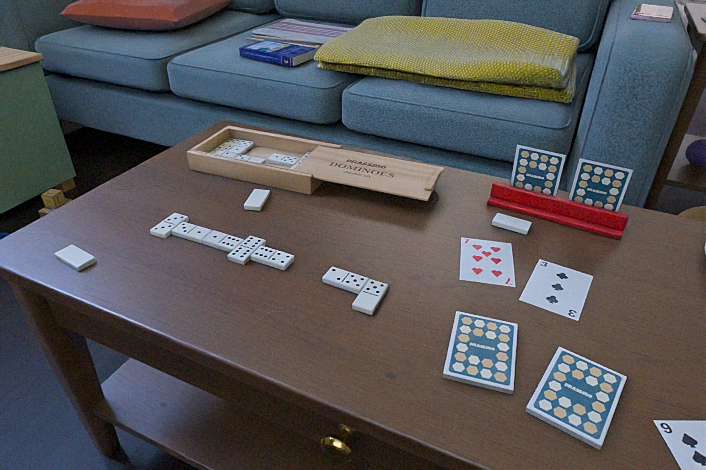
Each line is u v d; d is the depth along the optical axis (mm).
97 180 1671
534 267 610
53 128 1502
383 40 1307
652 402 449
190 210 707
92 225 672
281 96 1248
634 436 421
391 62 1159
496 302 557
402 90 1145
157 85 1418
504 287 579
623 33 936
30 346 1063
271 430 761
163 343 516
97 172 1718
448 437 418
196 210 707
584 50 1501
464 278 590
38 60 1395
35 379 992
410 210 715
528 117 1044
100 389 793
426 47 1257
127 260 610
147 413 781
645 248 646
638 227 687
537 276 594
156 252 625
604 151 987
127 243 639
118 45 1460
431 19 1374
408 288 575
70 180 1608
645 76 893
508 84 1109
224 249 626
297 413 527
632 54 893
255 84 1264
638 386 464
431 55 1178
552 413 430
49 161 1517
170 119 1478
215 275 589
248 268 601
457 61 1125
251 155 844
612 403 440
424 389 458
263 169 754
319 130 1287
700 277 598
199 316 532
